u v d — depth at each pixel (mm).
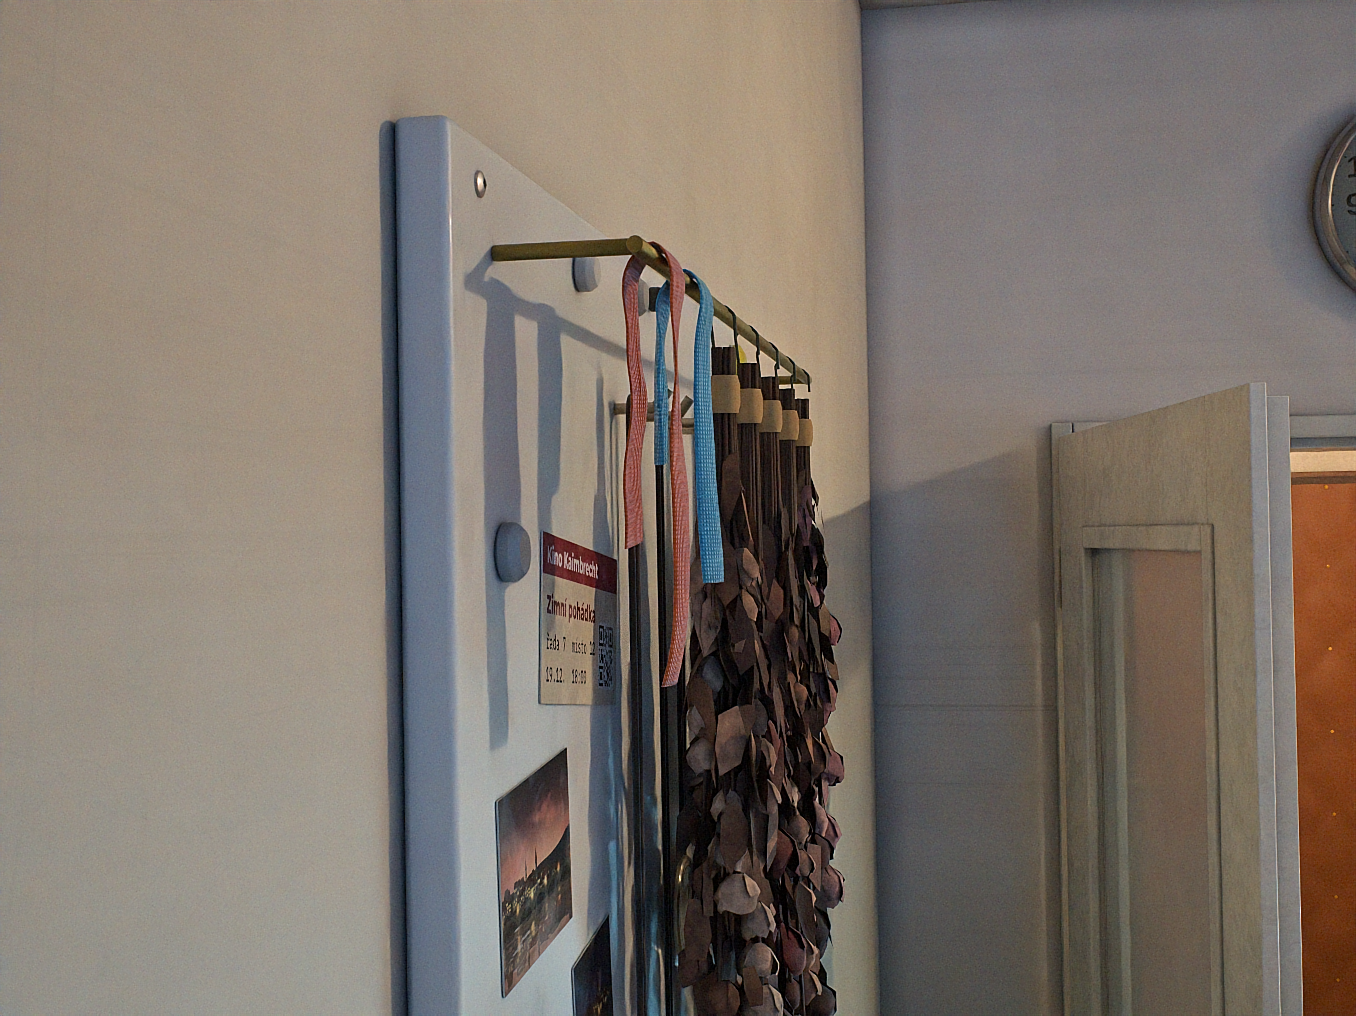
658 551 776
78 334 340
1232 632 1594
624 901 731
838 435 1980
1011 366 2426
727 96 1190
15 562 316
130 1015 354
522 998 574
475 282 538
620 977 720
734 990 691
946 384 2443
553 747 620
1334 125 2348
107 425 350
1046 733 2410
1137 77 2398
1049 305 2417
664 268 582
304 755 445
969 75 2443
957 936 2430
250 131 421
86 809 339
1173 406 1784
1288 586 1541
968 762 2430
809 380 996
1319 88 2352
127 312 359
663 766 774
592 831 677
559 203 646
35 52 326
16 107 320
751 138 1306
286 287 440
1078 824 2292
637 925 722
